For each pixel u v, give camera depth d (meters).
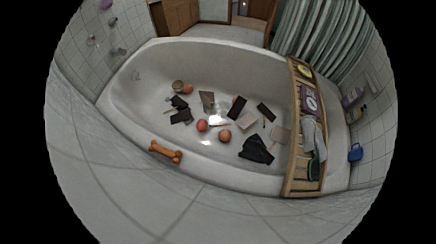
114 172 0.073
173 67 0.854
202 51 0.677
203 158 0.313
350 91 0.359
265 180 0.277
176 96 0.848
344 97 0.389
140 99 0.741
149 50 0.663
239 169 0.300
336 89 0.474
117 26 0.339
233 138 0.713
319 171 0.245
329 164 0.357
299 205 0.154
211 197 0.162
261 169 0.509
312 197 0.219
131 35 0.507
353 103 0.328
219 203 0.142
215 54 0.673
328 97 0.502
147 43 0.666
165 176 0.179
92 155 0.059
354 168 0.202
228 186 0.272
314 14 0.243
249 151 0.654
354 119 0.286
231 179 0.282
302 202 0.178
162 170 0.210
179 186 0.160
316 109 0.355
